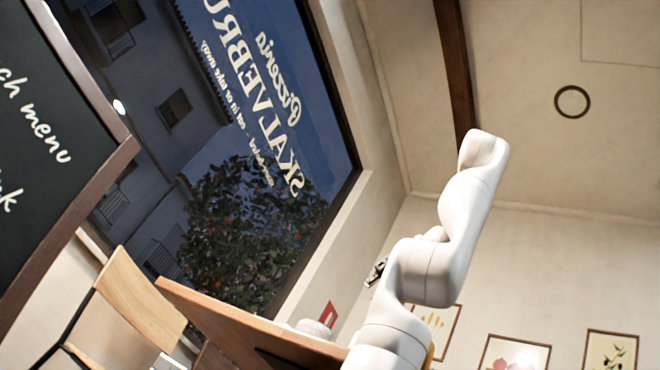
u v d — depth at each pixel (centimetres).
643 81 180.0
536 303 235.5
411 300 53.3
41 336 102.4
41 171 58.1
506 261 268.1
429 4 225.0
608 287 219.6
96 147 69.4
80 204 63.8
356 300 289.0
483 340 232.1
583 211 265.4
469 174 69.3
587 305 218.1
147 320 130.5
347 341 266.1
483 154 81.3
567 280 237.4
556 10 185.5
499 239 284.0
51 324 105.6
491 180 70.2
